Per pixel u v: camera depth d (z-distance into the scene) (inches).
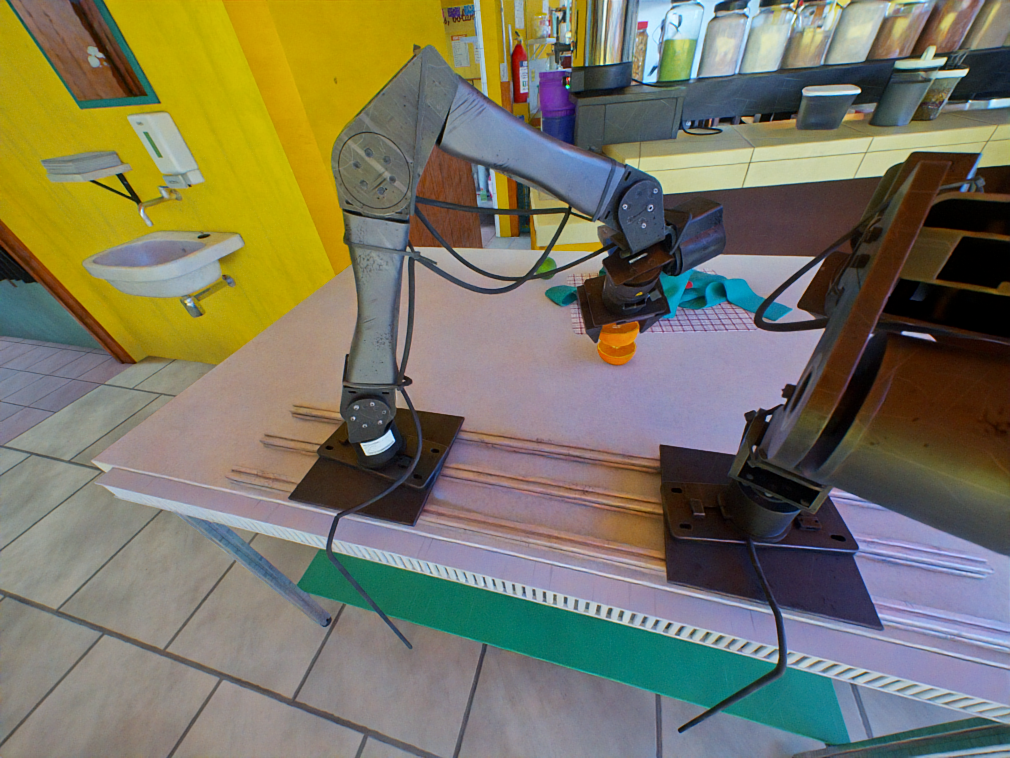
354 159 11.34
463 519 18.61
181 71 49.59
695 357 27.82
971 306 8.13
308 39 48.05
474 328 33.11
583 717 39.37
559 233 16.68
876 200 14.09
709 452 20.10
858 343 5.21
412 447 21.38
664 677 34.31
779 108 55.41
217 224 64.78
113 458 24.44
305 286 68.96
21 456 74.71
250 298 74.94
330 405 26.78
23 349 106.93
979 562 15.53
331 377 29.26
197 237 63.33
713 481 18.77
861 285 5.43
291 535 20.81
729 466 19.36
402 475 19.23
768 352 27.64
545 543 17.29
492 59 112.00
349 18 54.23
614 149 49.95
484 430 22.80
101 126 58.11
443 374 28.51
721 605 15.68
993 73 52.99
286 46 45.23
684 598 15.97
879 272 5.30
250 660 45.49
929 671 13.67
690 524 16.79
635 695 40.39
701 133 52.24
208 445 24.69
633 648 36.11
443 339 32.15
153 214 67.05
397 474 20.04
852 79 53.28
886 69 52.60
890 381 4.95
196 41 46.76
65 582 54.62
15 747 41.20
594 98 48.72
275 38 44.31
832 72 52.76
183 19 45.56
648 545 17.64
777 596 14.76
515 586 17.32
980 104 53.00
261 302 74.87
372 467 20.26
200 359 94.55
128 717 42.32
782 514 14.69
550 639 37.15
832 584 14.95
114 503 64.45
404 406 26.13
